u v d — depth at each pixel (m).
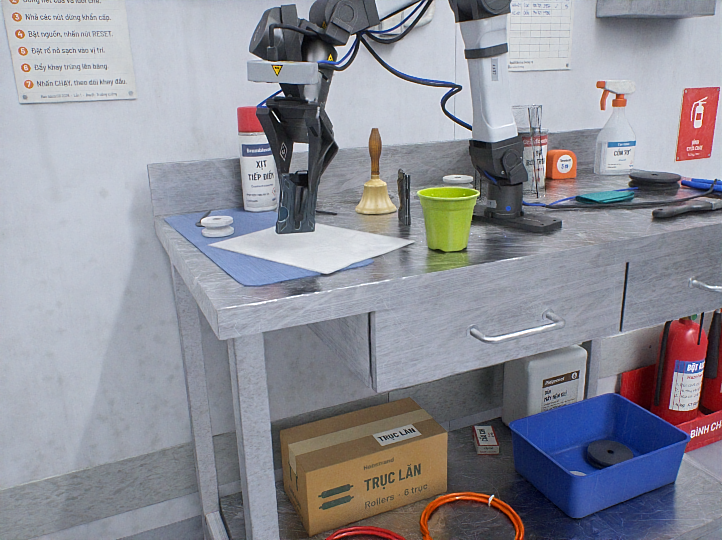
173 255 1.059
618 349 2.052
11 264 1.254
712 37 1.876
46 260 1.279
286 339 1.551
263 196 1.243
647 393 2.138
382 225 1.131
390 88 1.492
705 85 1.915
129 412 1.434
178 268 1.023
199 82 1.311
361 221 1.165
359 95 1.464
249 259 0.941
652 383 2.135
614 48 1.735
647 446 1.574
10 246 1.245
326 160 0.925
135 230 1.335
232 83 1.339
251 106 1.234
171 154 1.326
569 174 1.543
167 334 1.423
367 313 0.877
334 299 0.814
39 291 1.289
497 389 1.876
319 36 0.907
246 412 0.826
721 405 2.101
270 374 1.557
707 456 1.956
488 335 0.953
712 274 1.134
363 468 1.361
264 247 0.998
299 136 0.928
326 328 1.043
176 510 1.548
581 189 1.405
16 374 1.312
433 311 0.899
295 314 0.796
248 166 1.225
